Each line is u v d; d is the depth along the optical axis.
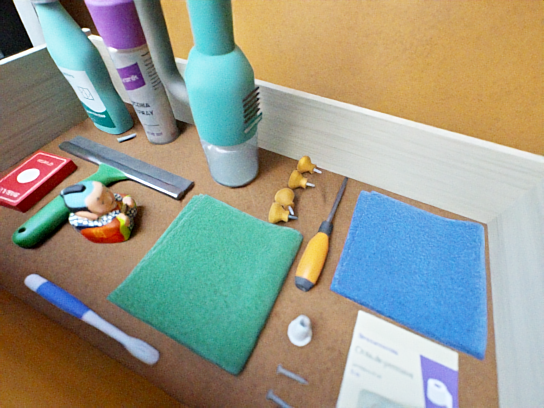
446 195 0.369
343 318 0.287
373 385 0.249
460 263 0.315
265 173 0.420
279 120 0.398
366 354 0.265
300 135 0.402
